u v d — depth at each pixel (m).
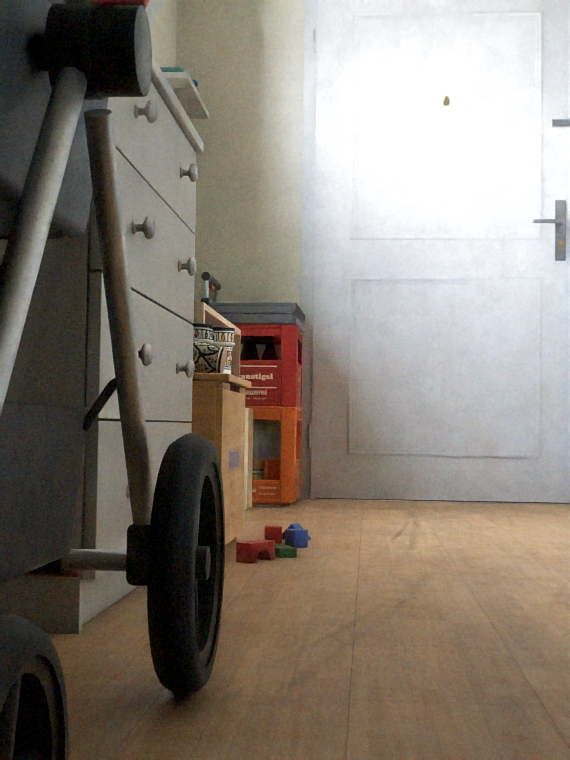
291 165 4.243
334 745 0.960
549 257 4.127
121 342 1.007
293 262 4.227
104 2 0.878
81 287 1.466
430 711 1.079
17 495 0.861
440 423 4.133
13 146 0.792
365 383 4.161
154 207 1.817
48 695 0.600
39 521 0.927
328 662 1.297
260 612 1.636
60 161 0.768
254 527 2.997
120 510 1.592
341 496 4.151
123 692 1.138
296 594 1.816
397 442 4.143
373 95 4.204
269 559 2.264
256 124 4.260
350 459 4.154
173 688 1.059
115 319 0.995
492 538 2.792
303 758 0.921
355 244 4.186
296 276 4.223
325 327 4.182
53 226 0.934
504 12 4.172
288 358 3.765
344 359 4.171
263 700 1.113
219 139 4.269
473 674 1.245
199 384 2.274
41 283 1.471
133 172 1.653
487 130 4.165
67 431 0.987
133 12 0.824
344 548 2.513
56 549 0.989
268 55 4.268
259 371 3.772
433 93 4.187
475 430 4.122
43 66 0.851
